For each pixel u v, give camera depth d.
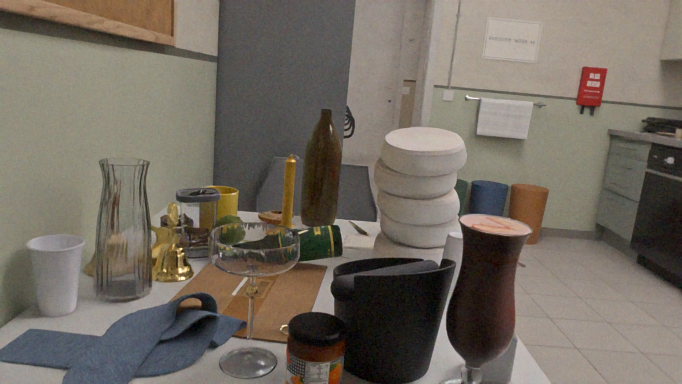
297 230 0.926
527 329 2.435
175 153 1.353
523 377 0.643
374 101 5.764
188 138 1.463
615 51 3.874
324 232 0.923
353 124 2.019
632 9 3.813
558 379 2.021
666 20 3.834
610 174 3.971
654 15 3.825
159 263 0.837
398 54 5.664
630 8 3.812
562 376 2.046
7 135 0.648
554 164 4.043
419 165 0.901
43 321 0.671
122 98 0.987
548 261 3.501
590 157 4.037
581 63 3.887
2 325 0.671
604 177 4.054
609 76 3.911
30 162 0.702
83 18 0.766
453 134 0.986
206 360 0.616
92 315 0.699
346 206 1.762
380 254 0.999
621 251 3.849
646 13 3.821
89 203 0.887
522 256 3.560
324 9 1.699
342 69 1.740
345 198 1.761
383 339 0.579
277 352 0.648
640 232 3.513
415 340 0.586
